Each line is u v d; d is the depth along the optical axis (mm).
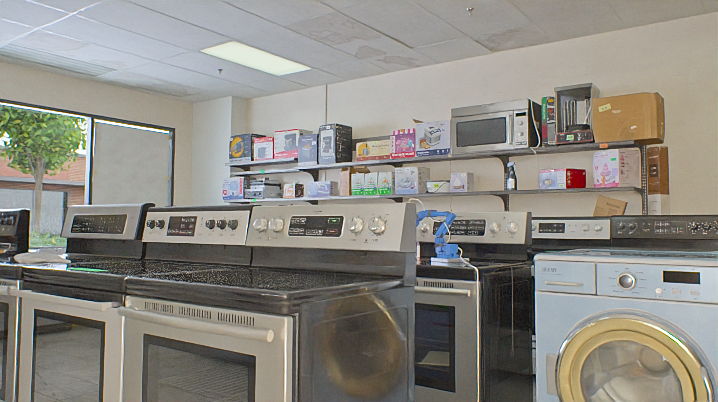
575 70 5214
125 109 7246
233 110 7637
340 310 1633
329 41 5375
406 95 6292
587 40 5164
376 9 4580
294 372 1481
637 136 4481
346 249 2037
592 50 5133
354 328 1684
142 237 2861
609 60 5043
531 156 5419
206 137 7886
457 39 5284
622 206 4580
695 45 4651
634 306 2017
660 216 4035
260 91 7374
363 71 6398
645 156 4812
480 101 5760
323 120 6967
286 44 5469
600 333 2038
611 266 2063
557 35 5164
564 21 4816
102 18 4812
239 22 4888
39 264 2463
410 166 6216
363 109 6635
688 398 1868
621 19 4763
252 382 1525
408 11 4622
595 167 4767
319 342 1555
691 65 4661
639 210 4839
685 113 4670
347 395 1648
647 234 4057
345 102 6800
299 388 1489
